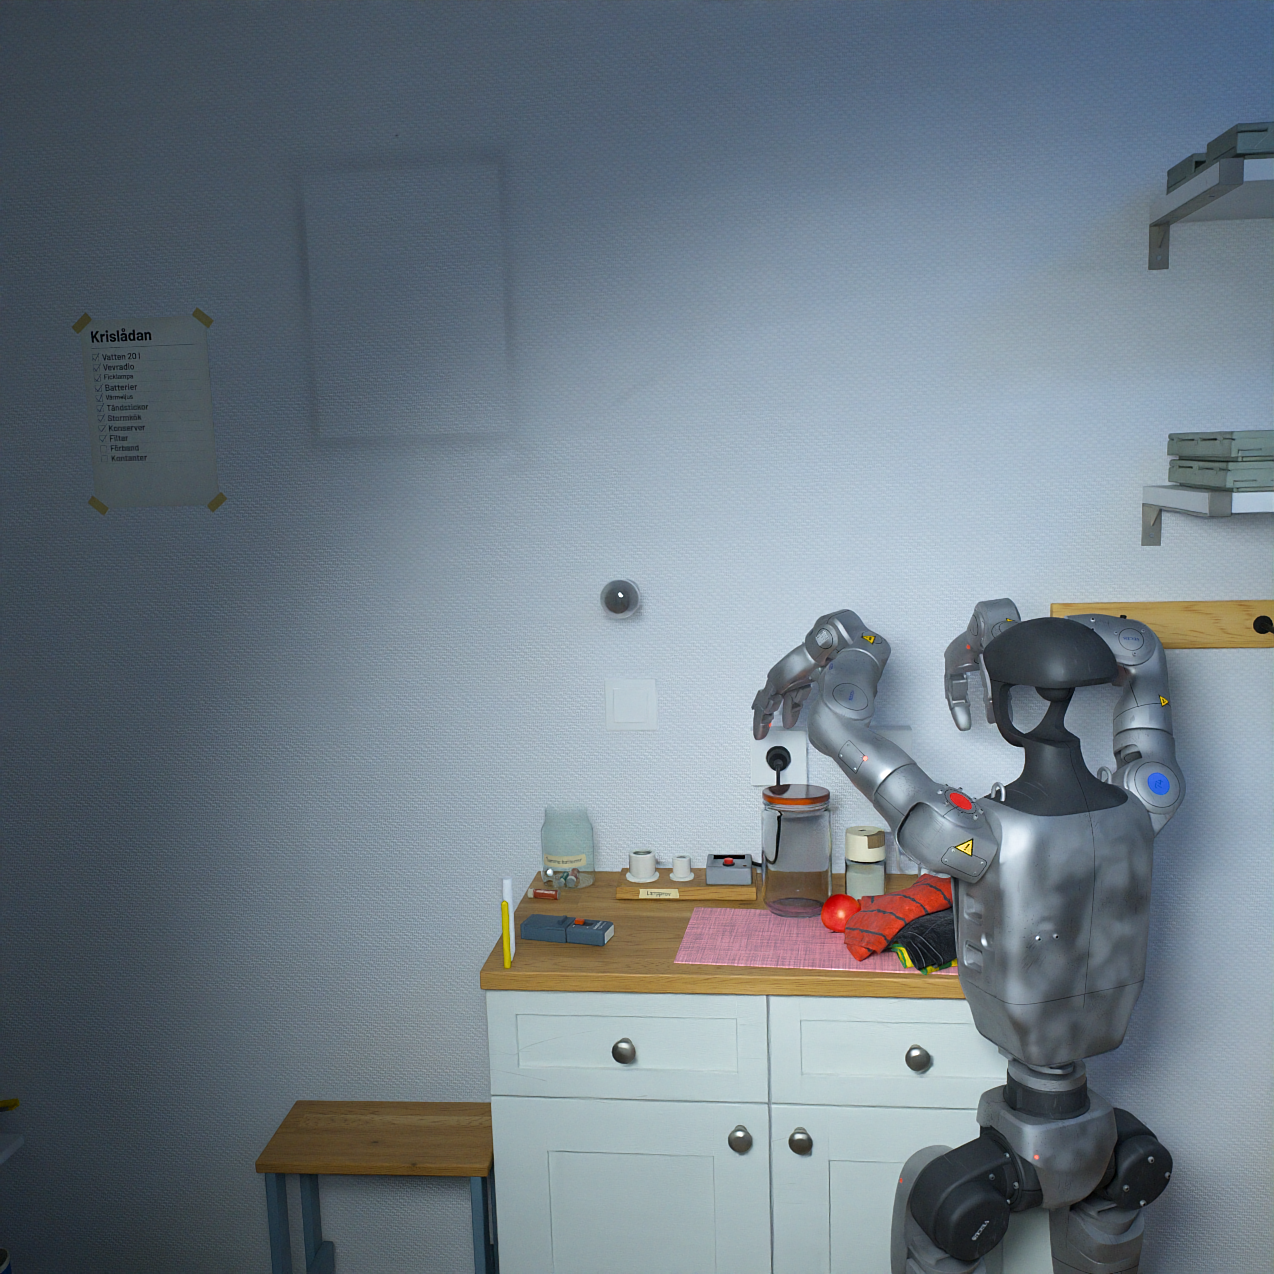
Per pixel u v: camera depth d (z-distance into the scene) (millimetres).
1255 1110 2019
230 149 1984
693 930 1799
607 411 1976
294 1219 2244
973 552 1944
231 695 2115
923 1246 1483
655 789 2055
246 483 2059
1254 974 1988
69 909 2206
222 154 1987
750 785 2036
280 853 2146
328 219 1983
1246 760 1942
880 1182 1693
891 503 1947
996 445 1917
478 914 2121
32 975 2233
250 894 2163
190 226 2009
